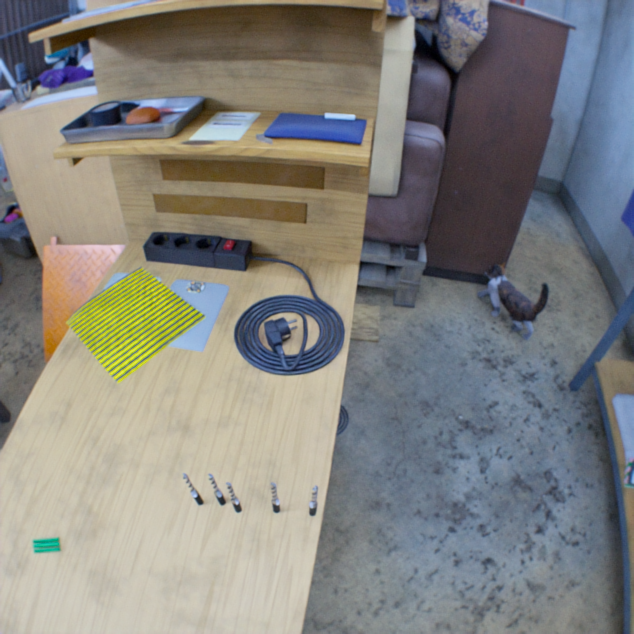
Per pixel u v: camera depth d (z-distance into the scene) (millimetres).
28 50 3156
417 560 1205
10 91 2299
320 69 596
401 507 1340
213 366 691
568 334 1910
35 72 3424
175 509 520
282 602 441
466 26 1137
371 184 1503
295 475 566
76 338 719
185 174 777
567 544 1190
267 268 863
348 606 1100
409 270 1837
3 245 2205
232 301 795
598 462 1415
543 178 2886
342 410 1602
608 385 1423
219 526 509
